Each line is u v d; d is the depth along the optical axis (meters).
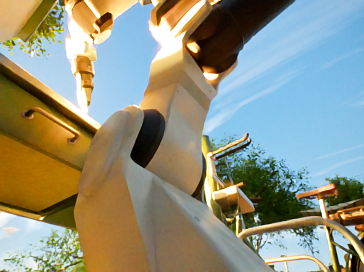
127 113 0.241
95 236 0.159
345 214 1.058
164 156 0.230
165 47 0.402
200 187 0.284
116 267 0.139
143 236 0.136
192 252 0.118
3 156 0.461
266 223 7.591
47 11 0.950
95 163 0.194
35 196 0.625
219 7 0.384
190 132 0.303
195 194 0.280
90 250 0.157
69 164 0.483
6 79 0.435
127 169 0.168
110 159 0.184
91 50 0.817
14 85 0.445
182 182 0.257
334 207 4.790
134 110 0.243
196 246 0.119
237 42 0.403
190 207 0.165
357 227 1.168
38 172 0.519
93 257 0.153
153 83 0.380
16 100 0.434
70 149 0.496
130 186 0.157
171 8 0.548
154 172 0.225
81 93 0.809
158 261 0.131
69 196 0.635
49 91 0.488
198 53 0.409
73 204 0.644
